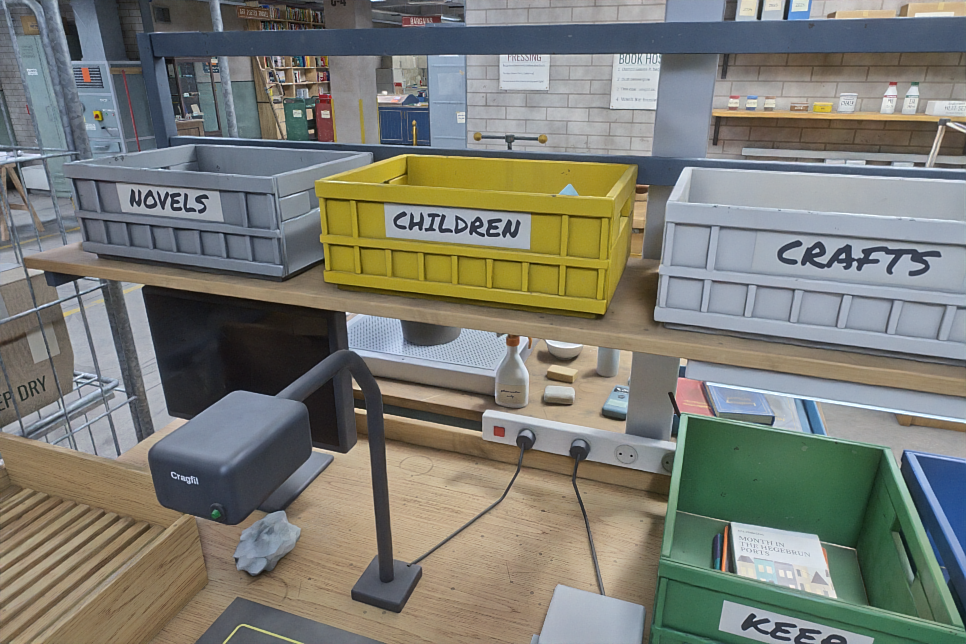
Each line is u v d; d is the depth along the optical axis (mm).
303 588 946
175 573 888
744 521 1054
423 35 974
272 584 954
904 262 626
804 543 929
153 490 904
